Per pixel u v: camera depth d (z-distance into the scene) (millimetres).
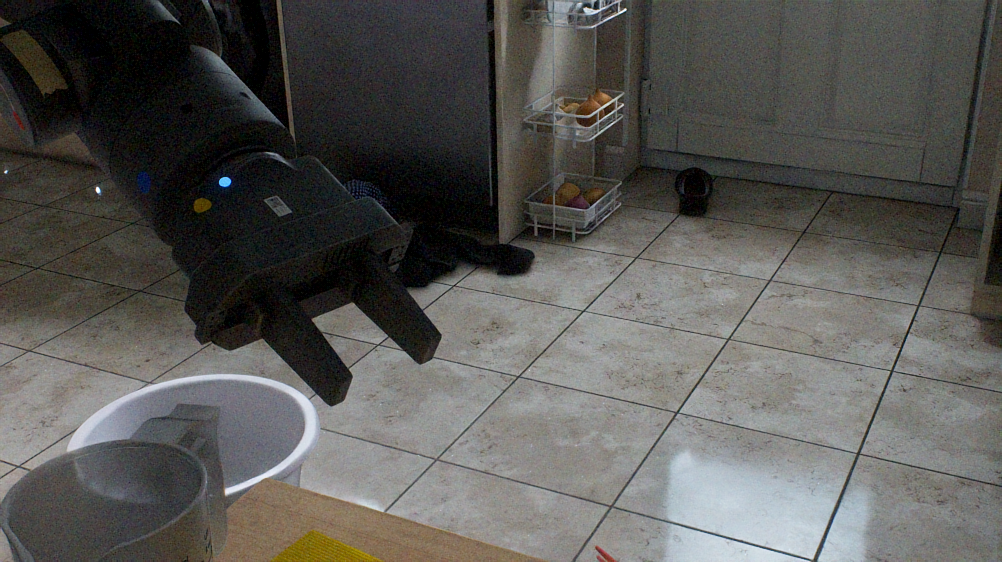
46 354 2425
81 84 611
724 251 2845
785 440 2057
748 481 1944
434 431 2110
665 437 2075
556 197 2985
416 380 2286
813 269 2734
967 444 2034
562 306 2581
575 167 3244
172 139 572
